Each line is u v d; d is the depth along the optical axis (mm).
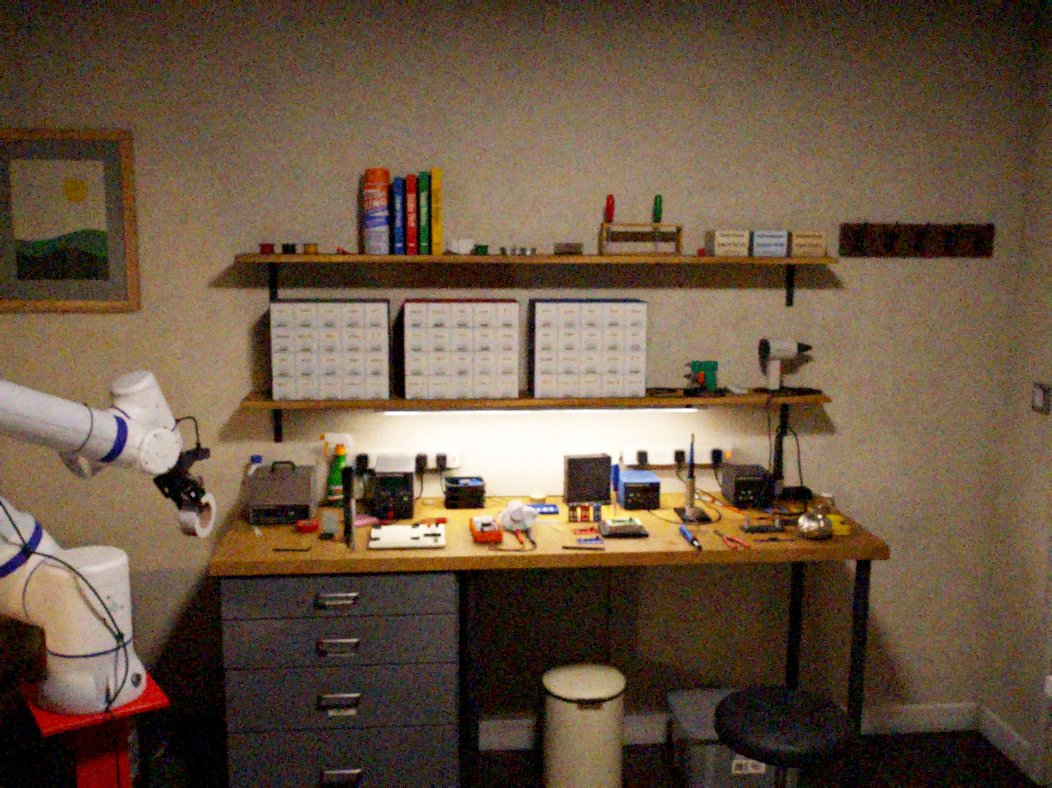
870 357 3361
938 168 3282
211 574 2658
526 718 3448
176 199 3075
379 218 3034
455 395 3068
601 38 3118
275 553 2722
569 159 3167
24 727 2429
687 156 3200
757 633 3479
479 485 3143
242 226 3106
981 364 3402
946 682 3577
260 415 3202
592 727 3048
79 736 2042
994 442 3450
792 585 3390
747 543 2836
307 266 3143
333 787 2797
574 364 3087
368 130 3096
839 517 3000
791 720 2467
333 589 2708
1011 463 3404
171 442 2162
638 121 3168
